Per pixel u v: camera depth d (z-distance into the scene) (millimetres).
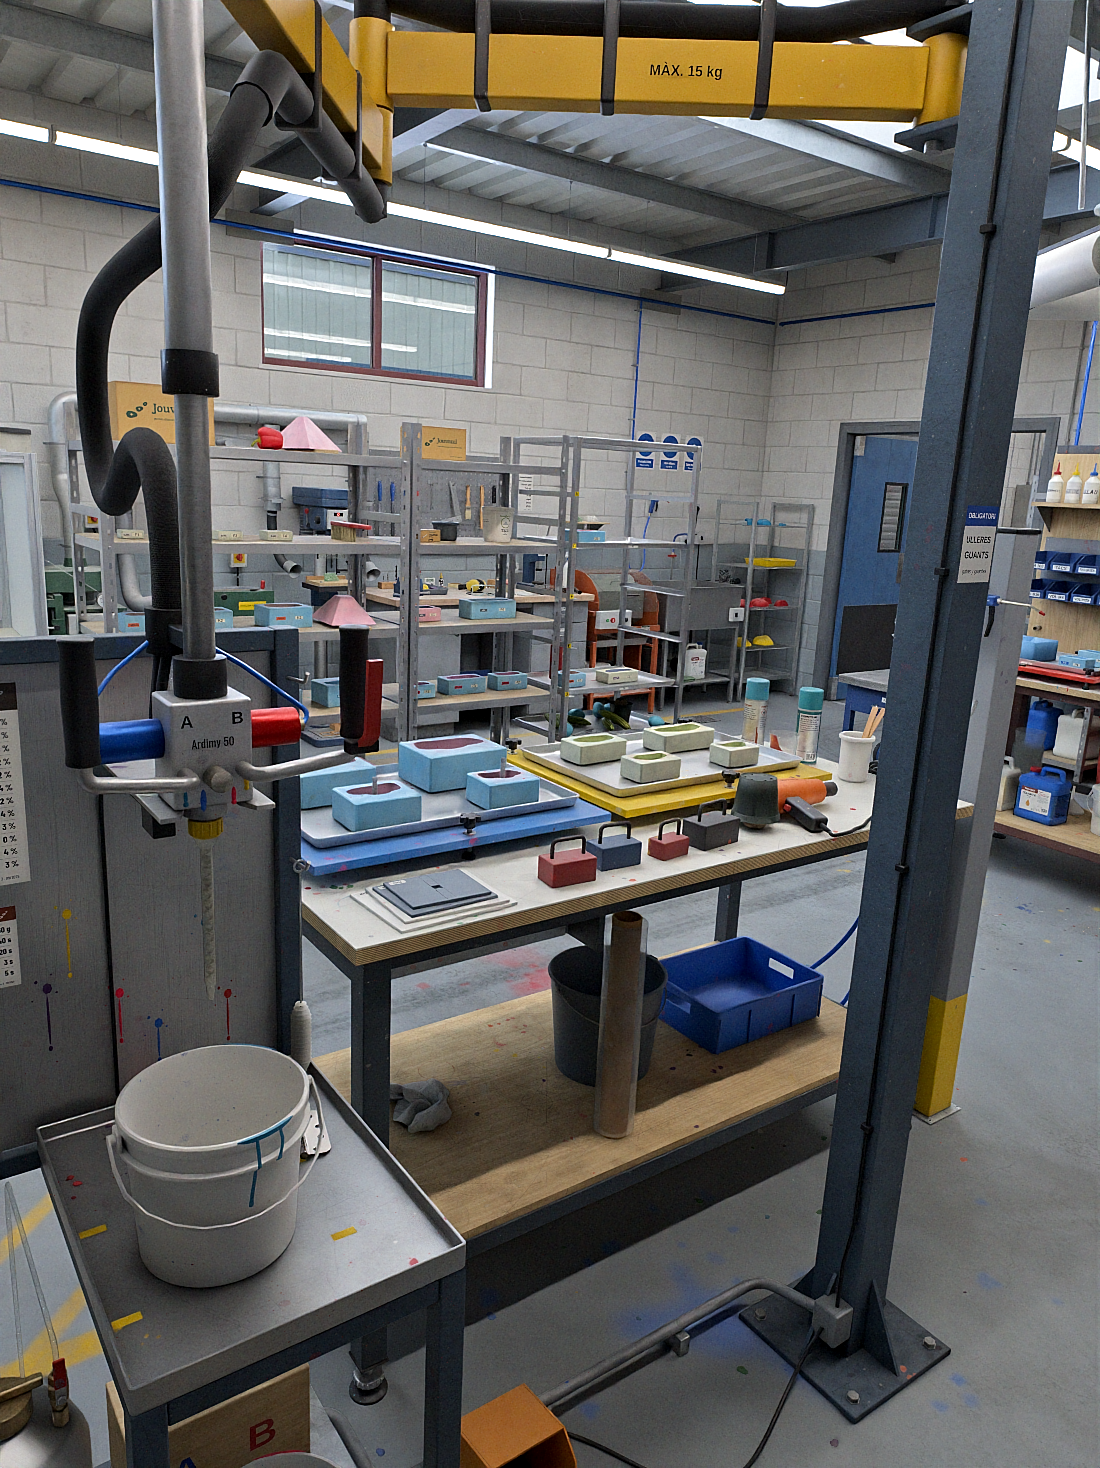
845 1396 1898
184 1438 1447
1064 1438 1850
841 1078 1924
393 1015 3195
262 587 6149
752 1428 1840
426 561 7059
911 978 1817
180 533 1039
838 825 2320
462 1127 2232
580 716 4695
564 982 2550
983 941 3942
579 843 2124
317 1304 1144
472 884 1817
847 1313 1945
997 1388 1948
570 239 5896
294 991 1574
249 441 6200
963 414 1583
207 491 1035
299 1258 1210
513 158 5594
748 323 8245
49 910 1356
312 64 1266
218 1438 1480
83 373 1391
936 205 5793
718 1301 2048
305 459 3440
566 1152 2165
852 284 7784
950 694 1695
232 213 5856
